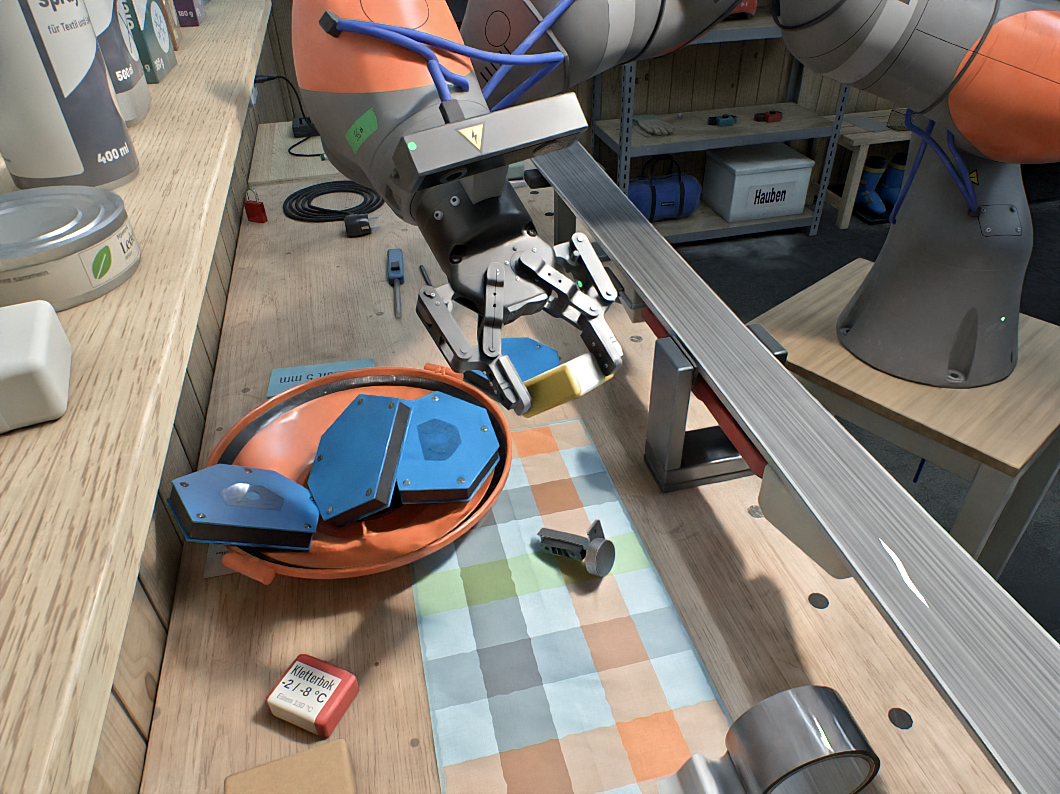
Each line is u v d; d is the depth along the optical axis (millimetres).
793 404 647
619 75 3189
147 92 542
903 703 599
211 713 604
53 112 377
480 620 671
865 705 598
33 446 231
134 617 608
